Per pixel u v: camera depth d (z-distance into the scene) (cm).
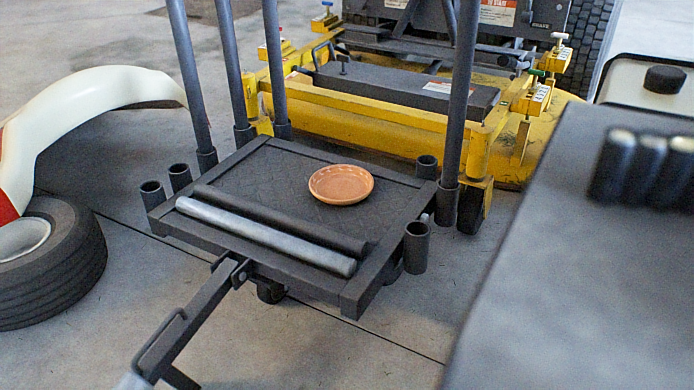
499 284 43.7
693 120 83.7
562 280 43.9
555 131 65.4
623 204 51.9
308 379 106.0
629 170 50.0
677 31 278.1
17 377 107.9
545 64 157.0
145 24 309.2
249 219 113.7
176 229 113.2
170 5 109.8
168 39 285.5
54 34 296.9
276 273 102.3
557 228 49.6
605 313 40.8
